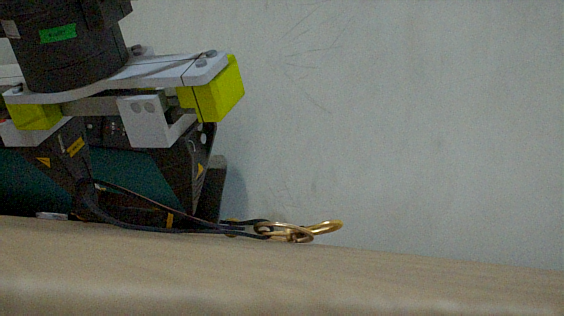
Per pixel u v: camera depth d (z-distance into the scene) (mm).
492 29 396
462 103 411
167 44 967
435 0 445
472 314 97
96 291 78
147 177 622
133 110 370
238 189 689
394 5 486
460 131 410
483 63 399
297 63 607
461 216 400
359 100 511
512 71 378
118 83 370
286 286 93
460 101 413
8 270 80
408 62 463
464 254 394
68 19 356
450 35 428
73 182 441
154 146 377
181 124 383
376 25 503
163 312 80
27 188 584
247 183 672
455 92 418
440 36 437
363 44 516
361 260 227
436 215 420
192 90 364
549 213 344
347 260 215
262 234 422
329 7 568
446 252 408
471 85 406
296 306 86
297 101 599
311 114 574
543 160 352
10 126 411
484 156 390
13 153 579
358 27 525
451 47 426
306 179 568
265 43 673
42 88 373
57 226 337
